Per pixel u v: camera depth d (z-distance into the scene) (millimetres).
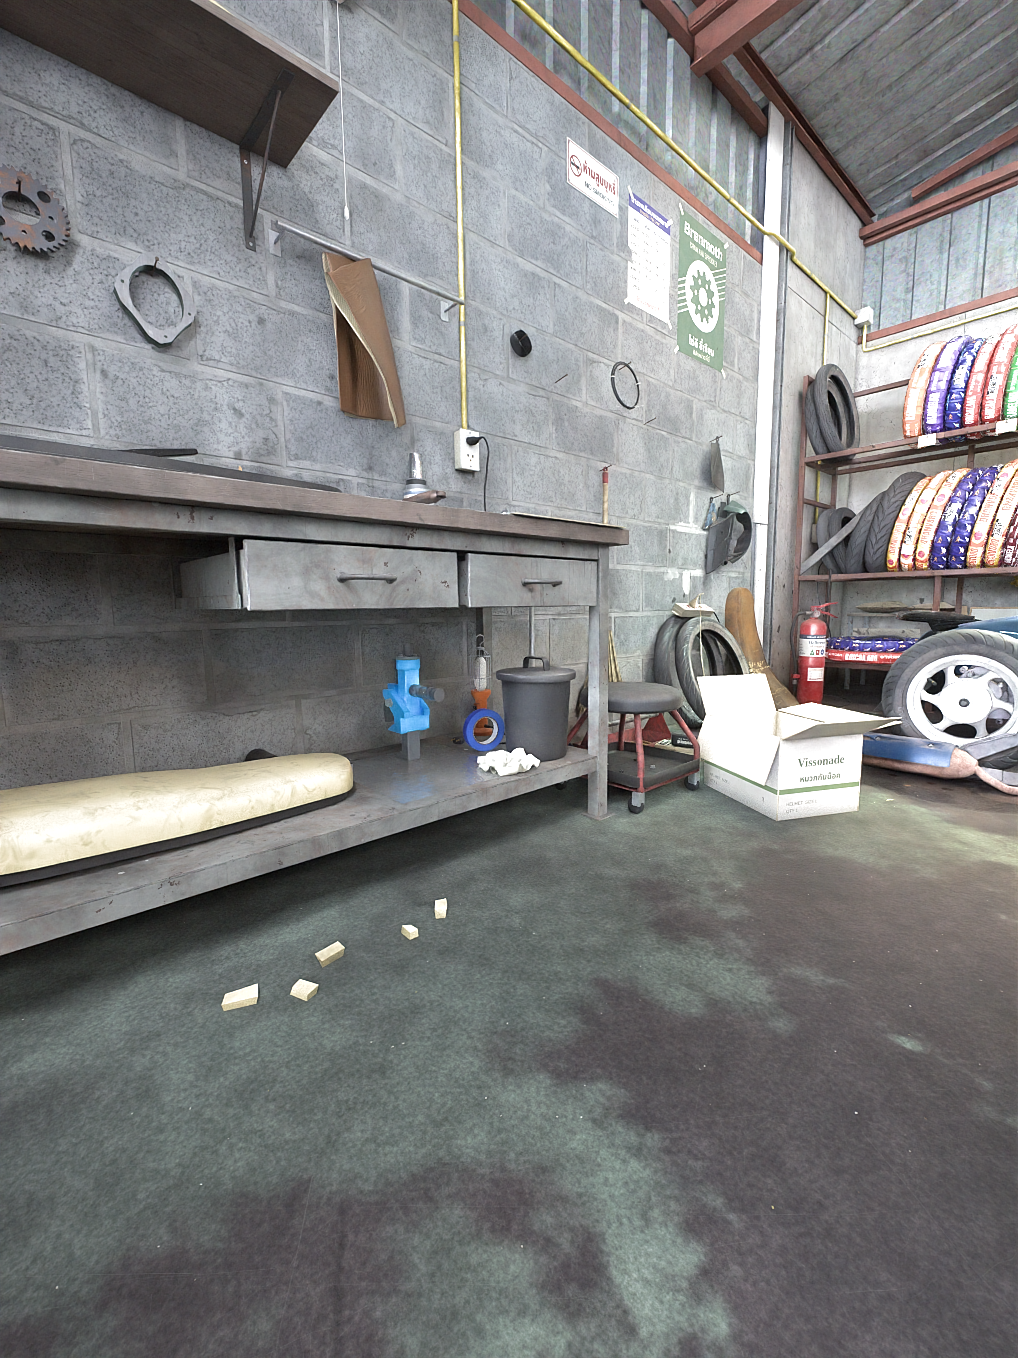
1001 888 1220
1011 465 2787
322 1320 494
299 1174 621
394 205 1672
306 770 1216
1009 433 2990
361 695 1732
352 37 1552
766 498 3339
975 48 2945
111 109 1225
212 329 1387
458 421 1883
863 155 3539
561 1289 514
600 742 1619
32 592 1205
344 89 1549
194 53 1158
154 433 1326
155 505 864
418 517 1119
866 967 962
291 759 1281
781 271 3230
